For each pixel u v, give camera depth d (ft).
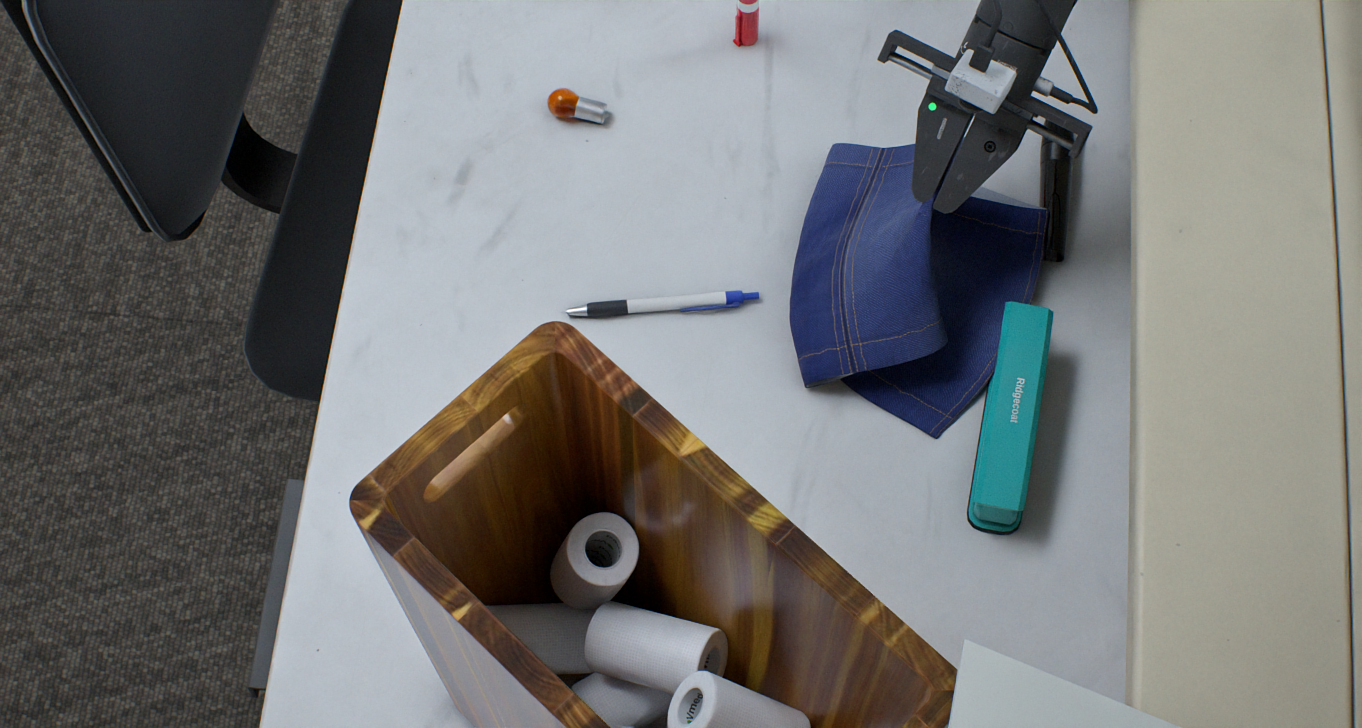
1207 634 3.899
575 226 5.118
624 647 4.109
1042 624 4.647
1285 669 3.865
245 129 6.432
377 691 4.585
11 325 7.768
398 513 3.738
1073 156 4.624
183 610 7.249
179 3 5.217
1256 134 4.405
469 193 5.163
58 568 7.320
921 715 3.467
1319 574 3.950
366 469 4.828
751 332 4.983
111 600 7.265
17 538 7.372
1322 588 3.937
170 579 7.301
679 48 5.355
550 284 5.045
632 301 4.984
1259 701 3.837
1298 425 4.094
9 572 7.312
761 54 5.346
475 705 4.237
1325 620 3.908
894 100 5.280
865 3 5.418
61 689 7.114
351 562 4.724
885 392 4.899
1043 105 4.659
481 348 4.968
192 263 7.883
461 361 4.953
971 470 4.818
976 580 4.696
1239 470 4.051
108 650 7.180
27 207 8.005
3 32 8.392
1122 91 5.291
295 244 6.184
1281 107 4.437
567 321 5.000
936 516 4.767
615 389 3.744
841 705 3.903
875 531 4.751
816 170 5.186
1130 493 4.099
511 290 5.039
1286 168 4.366
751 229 5.111
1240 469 4.052
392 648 4.630
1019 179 5.172
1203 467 4.055
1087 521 4.758
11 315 7.787
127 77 5.053
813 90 5.294
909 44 4.665
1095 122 5.249
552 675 3.503
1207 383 4.138
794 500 4.787
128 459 7.513
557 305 5.019
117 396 7.629
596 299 5.026
